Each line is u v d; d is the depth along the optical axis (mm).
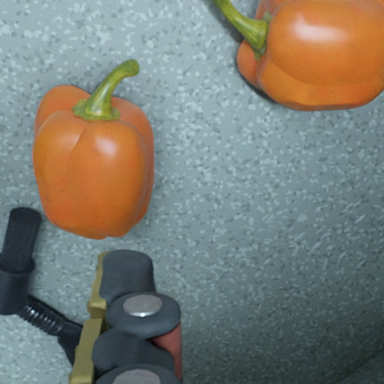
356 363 546
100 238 383
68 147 345
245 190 446
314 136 431
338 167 445
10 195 427
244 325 509
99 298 132
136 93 401
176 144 422
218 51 393
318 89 341
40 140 350
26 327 485
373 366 536
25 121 402
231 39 391
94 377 109
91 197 351
